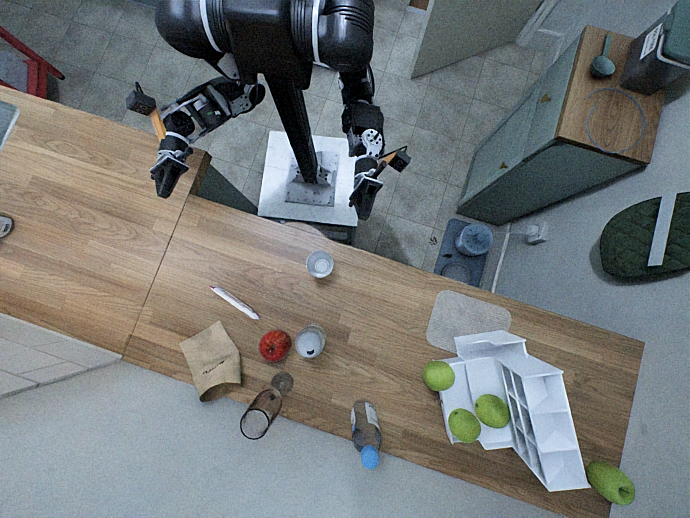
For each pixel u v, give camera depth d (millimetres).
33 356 585
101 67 1781
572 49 919
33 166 756
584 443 676
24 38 1804
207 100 653
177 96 1758
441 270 1632
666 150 814
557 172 1011
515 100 1753
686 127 779
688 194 682
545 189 1138
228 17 444
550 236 1196
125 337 705
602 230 944
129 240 733
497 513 590
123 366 679
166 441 484
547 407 497
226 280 721
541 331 706
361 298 716
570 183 1049
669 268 673
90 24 1815
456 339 679
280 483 475
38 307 714
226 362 674
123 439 457
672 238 673
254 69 546
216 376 642
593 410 685
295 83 572
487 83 1766
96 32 1808
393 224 1666
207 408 621
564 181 1048
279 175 1207
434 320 706
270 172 1208
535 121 1010
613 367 696
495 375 633
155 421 524
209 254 729
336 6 463
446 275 1617
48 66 1671
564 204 1174
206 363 696
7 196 746
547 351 700
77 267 725
